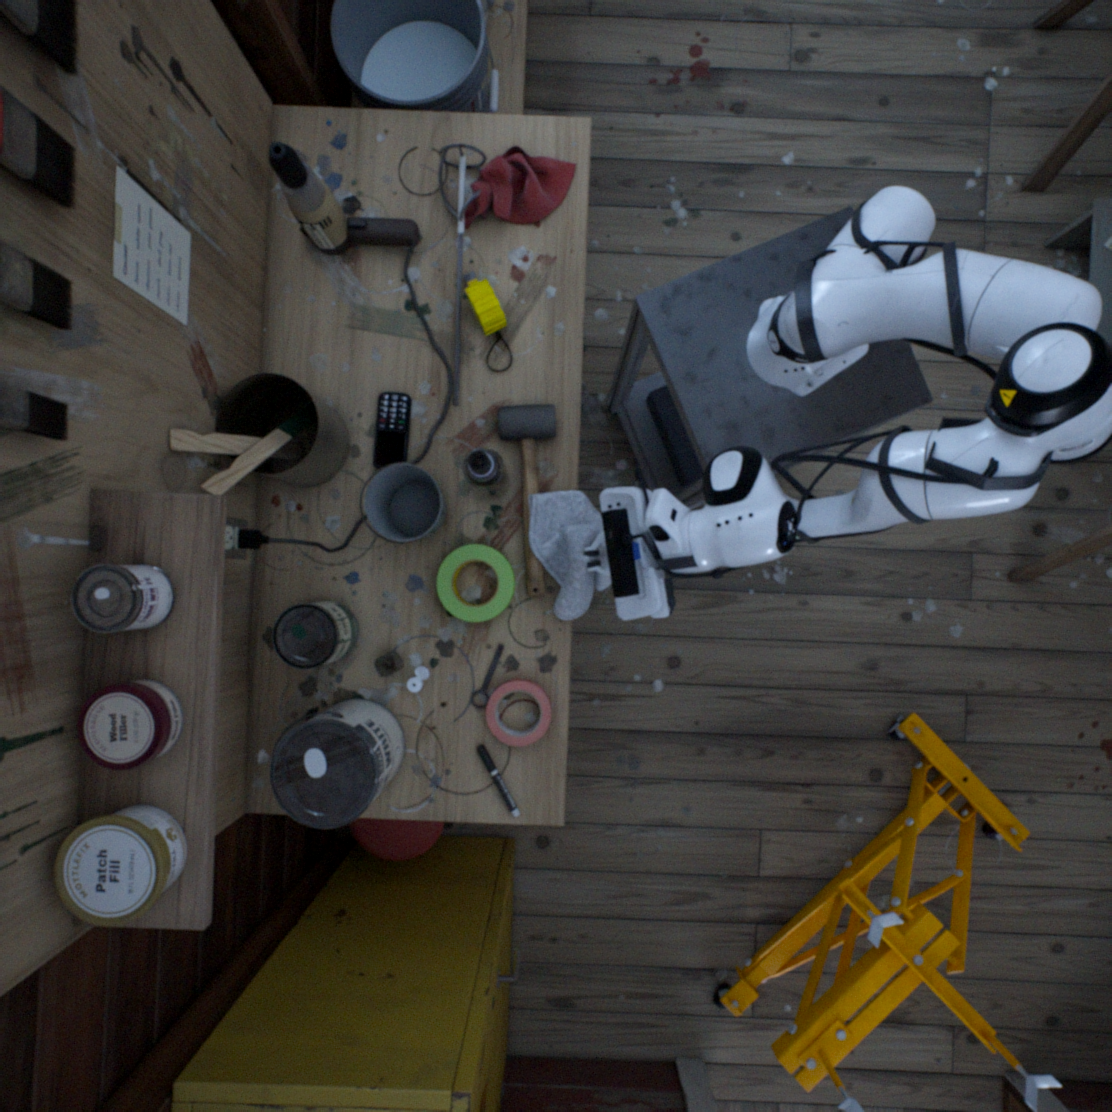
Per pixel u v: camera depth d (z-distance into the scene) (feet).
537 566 4.154
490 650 4.241
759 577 7.197
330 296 4.241
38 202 2.421
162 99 3.117
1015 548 7.194
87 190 2.659
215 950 4.641
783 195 7.198
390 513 4.231
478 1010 4.267
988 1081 7.195
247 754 4.241
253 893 5.221
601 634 7.198
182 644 2.732
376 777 3.635
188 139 3.333
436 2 4.967
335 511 4.241
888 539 7.194
